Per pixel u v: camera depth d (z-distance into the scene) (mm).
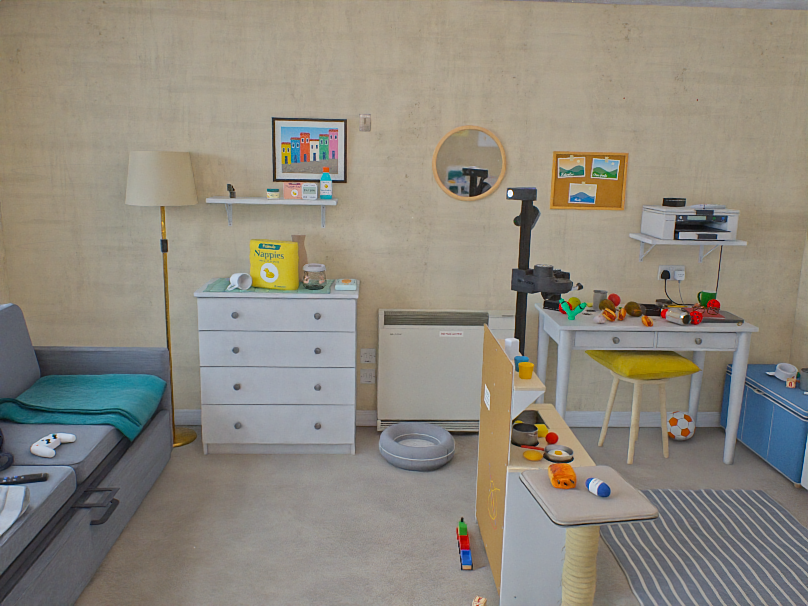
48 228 3729
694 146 3794
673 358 3509
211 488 3241
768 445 3570
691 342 3482
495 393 2541
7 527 2054
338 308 3454
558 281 2995
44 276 3779
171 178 3390
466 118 3711
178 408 3960
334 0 3566
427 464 3424
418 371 3806
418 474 3430
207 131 3666
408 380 3814
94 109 3620
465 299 3907
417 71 3653
